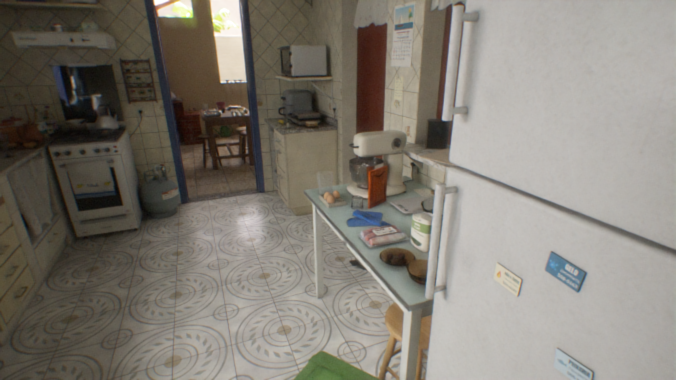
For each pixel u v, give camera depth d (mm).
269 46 3761
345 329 2102
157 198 3476
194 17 6638
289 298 2379
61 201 3024
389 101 2498
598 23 545
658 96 488
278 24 3723
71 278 2625
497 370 862
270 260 2830
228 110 5443
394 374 1587
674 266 499
